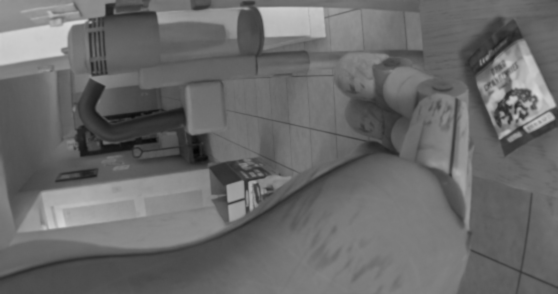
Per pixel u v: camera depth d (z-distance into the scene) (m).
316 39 2.234
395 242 0.050
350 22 1.895
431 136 0.073
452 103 0.084
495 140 0.297
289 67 0.733
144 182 4.607
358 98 0.123
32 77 5.715
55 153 6.887
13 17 0.710
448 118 0.079
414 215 0.053
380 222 0.051
